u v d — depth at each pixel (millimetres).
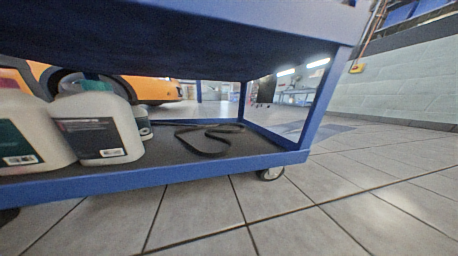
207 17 117
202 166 197
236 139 392
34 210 235
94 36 158
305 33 146
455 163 452
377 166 420
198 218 226
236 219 225
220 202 261
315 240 194
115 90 1296
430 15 1109
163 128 510
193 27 133
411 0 1197
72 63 296
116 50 205
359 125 1123
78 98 177
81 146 201
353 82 1500
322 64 3800
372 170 395
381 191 304
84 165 220
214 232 204
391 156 499
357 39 167
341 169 397
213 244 186
